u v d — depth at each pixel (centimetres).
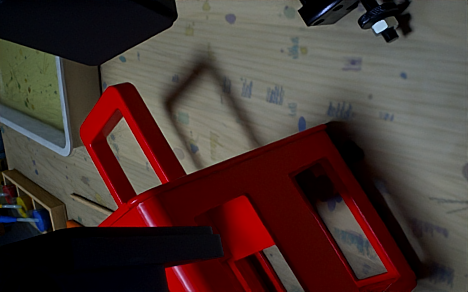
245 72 43.9
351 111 37.1
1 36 10.4
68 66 58.5
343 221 40.8
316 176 41.5
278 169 33.4
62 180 82.0
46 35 10.8
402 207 36.3
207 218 38.0
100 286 7.9
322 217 42.4
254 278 39.4
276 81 41.6
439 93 31.6
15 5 9.4
